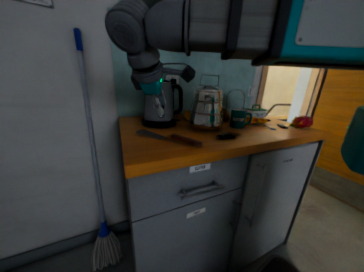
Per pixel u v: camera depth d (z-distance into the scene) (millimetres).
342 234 1246
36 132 758
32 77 692
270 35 216
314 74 1764
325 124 1708
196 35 231
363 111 222
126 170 374
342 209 1520
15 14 614
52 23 667
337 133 1621
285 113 4463
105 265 903
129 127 694
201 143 509
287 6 196
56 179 862
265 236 930
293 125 873
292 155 767
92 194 979
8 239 848
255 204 679
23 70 673
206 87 671
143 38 244
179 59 952
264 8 207
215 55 1052
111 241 924
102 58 784
